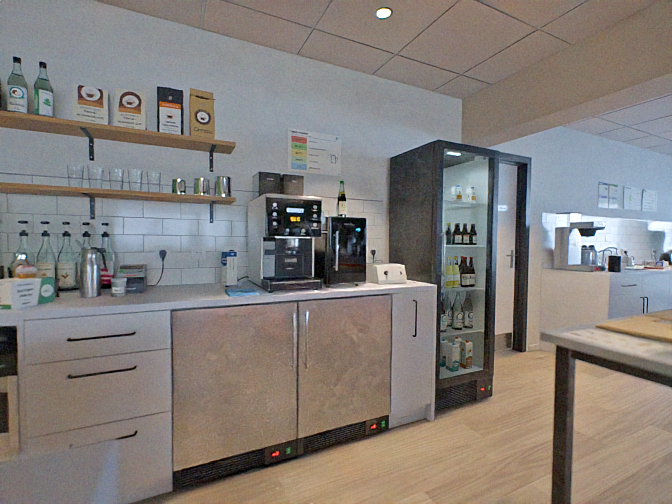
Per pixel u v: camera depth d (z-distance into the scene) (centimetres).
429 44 221.1
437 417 222.2
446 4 183.8
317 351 180.1
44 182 177.0
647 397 254.0
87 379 135.0
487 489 157.6
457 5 184.6
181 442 151.8
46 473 38.8
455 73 258.7
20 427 126.3
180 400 151.0
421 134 286.8
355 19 196.8
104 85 187.1
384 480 162.9
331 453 183.4
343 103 253.0
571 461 101.3
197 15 194.7
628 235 446.1
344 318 186.7
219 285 204.2
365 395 194.7
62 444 132.1
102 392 137.4
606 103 215.2
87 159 184.8
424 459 179.0
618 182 430.3
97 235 188.1
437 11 189.4
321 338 180.9
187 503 147.6
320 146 245.1
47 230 168.3
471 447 189.9
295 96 236.2
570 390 99.8
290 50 229.4
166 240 203.4
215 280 216.9
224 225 218.1
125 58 191.0
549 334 100.9
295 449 177.3
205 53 209.4
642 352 84.0
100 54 185.8
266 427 169.1
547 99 235.4
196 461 154.9
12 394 127.2
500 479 164.3
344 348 187.4
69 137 181.0
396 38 214.8
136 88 193.8
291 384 174.2
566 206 382.5
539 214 361.4
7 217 171.0
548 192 367.0
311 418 179.9
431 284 218.3
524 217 352.9
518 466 174.1
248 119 222.4
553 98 231.7
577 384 276.5
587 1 180.7
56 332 130.0
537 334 367.1
